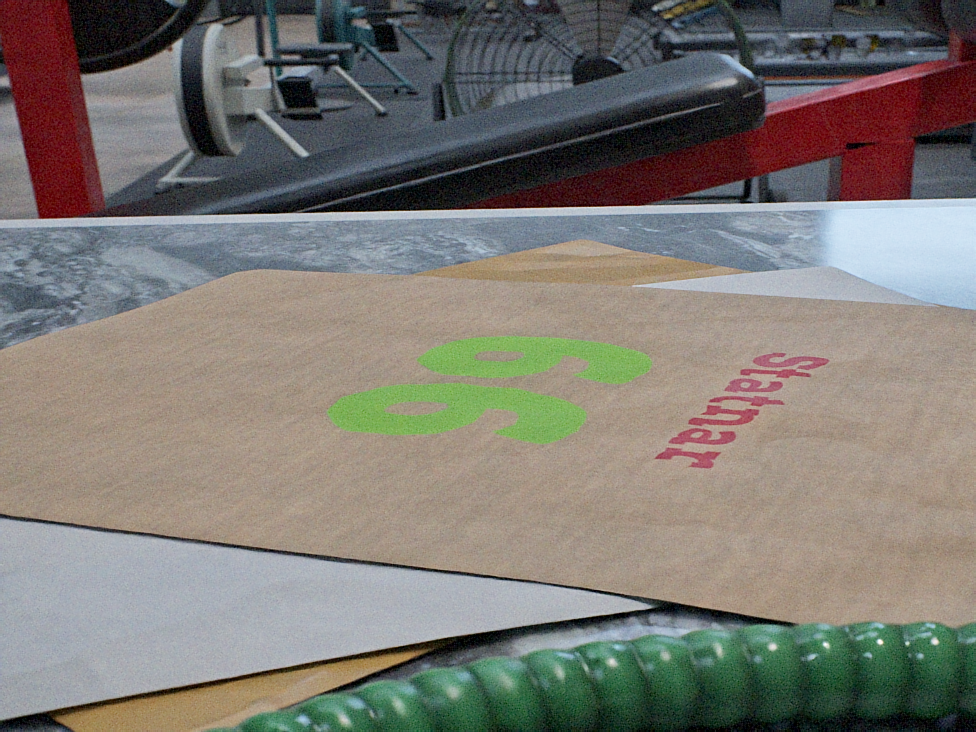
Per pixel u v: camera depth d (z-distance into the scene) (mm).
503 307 417
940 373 352
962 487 282
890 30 9437
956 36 1539
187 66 4573
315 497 281
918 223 540
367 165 1477
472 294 432
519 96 4359
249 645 223
